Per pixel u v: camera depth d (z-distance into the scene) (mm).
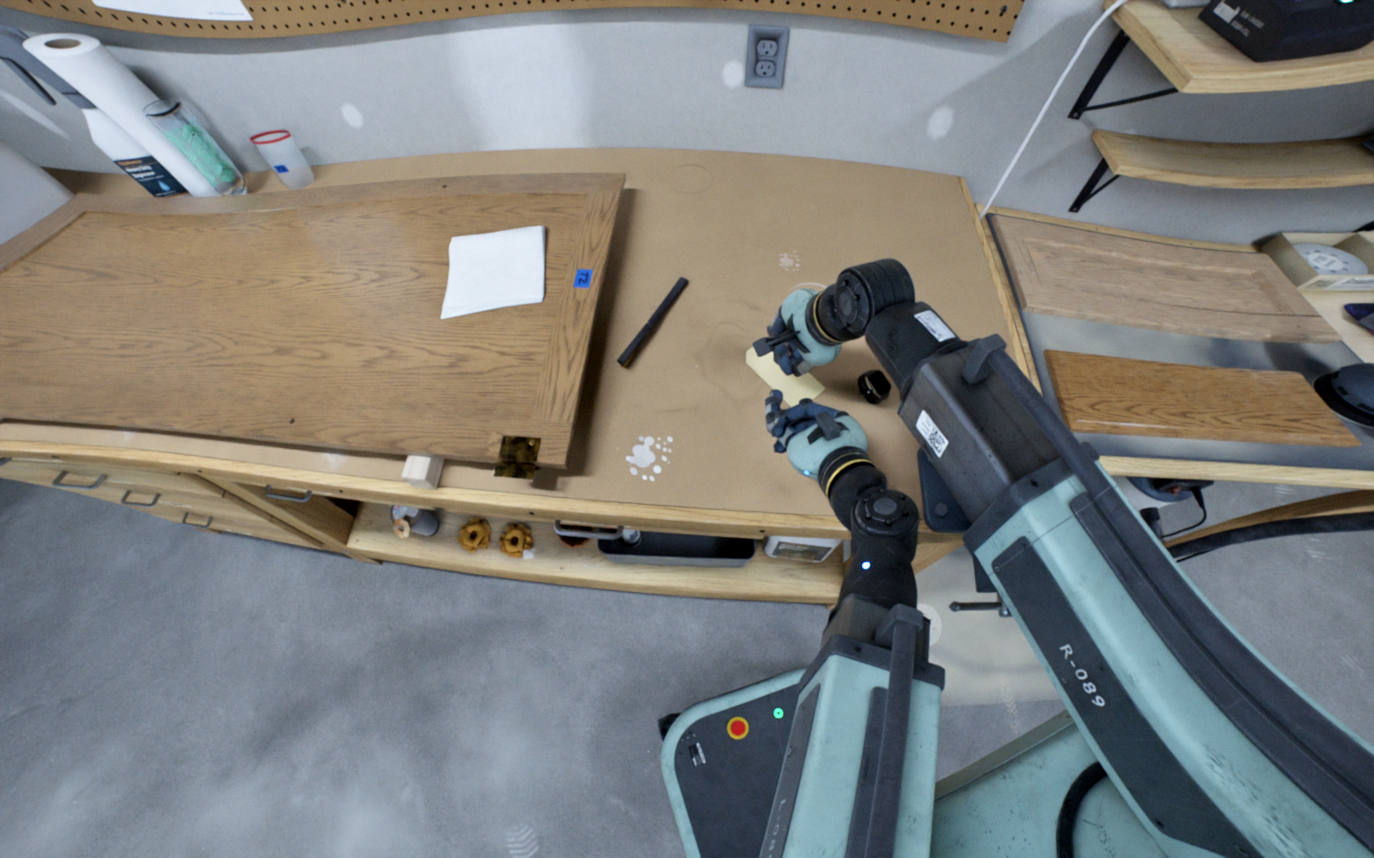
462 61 855
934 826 336
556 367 702
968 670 1366
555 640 1430
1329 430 750
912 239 895
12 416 682
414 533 1360
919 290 838
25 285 817
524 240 801
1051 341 862
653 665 1400
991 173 973
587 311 745
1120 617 262
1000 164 950
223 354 734
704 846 976
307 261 825
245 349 737
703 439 714
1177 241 1010
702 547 1341
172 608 1429
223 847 1141
